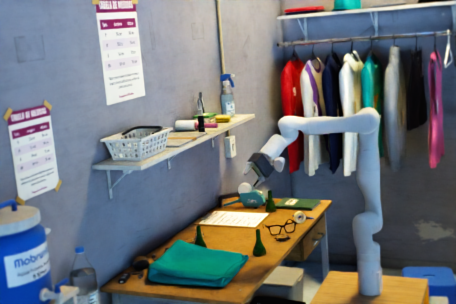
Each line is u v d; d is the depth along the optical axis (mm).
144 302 2909
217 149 3616
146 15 2918
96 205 2572
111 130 2666
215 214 3389
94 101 2559
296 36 4584
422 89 4048
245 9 3986
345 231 4730
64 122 2390
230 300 2364
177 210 3188
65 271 2400
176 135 2990
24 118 2195
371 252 2624
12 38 2148
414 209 4501
